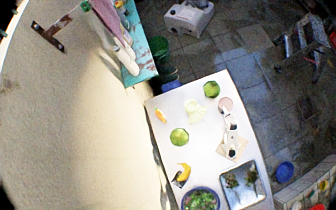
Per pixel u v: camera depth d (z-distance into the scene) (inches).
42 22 13.08
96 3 15.54
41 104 11.62
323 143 56.12
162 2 95.41
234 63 75.84
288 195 47.16
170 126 43.64
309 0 66.28
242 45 77.40
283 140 62.48
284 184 57.07
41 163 9.47
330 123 57.15
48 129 11.69
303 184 47.14
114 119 26.35
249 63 74.38
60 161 11.77
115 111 27.83
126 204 18.99
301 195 40.77
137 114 39.28
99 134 20.26
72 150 14.02
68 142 13.87
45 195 8.37
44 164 9.76
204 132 41.60
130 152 27.53
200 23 74.55
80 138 16.05
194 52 81.22
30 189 7.23
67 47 18.15
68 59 17.91
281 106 66.30
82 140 16.28
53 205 8.60
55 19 15.88
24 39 10.09
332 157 47.78
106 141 21.34
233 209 34.94
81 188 12.85
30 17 10.83
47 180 9.33
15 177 6.36
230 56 77.15
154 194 29.55
